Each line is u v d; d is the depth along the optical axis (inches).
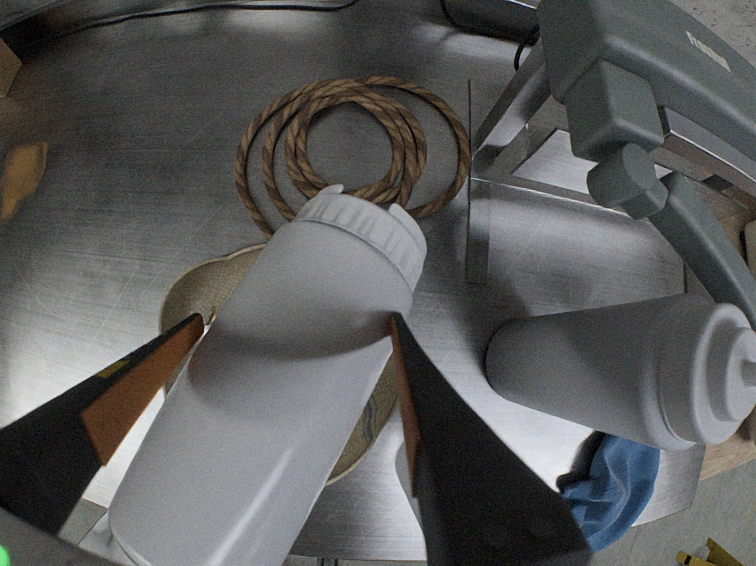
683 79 5.39
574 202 14.96
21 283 11.90
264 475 4.46
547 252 14.48
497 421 13.35
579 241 14.73
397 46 15.17
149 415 12.03
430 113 14.79
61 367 11.75
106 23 13.88
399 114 14.17
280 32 14.72
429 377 3.96
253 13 14.77
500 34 15.72
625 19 5.27
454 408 3.33
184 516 3.87
